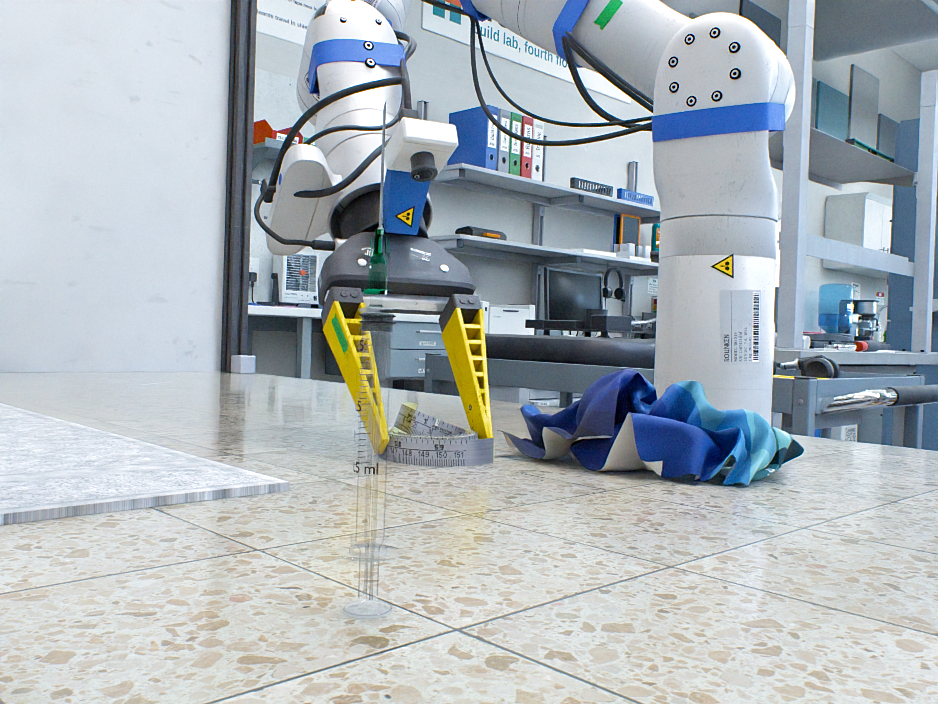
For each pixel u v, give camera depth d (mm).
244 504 357
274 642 203
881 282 8315
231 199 1337
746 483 441
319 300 551
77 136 1199
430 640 208
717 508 386
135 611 221
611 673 191
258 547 289
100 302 1228
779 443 474
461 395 546
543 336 1629
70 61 1190
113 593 235
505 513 358
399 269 556
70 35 1189
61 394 845
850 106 7601
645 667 196
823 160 2326
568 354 1577
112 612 220
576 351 1569
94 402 775
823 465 537
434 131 524
